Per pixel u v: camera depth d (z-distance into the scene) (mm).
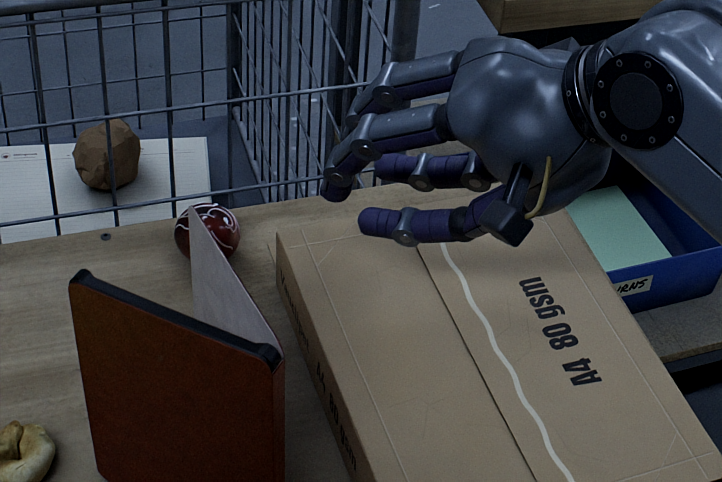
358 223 801
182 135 1920
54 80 2303
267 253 923
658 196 1895
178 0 2593
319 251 856
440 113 700
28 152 1690
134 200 1646
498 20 1162
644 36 567
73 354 812
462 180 807
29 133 2166
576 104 673
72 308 644
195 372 636
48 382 789
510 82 681
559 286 862
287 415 802
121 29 2475
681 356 1682
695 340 1696
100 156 1601
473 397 769
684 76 557
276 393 628
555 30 1234
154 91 2324
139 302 627
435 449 731
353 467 755
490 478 720
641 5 1216
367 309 818
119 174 1629
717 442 1831
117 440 702
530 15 1165
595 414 771
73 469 737
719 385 1927
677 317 1728
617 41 590
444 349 799
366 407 750
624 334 833
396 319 814
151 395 662
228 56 1004
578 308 847
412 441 734
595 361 809
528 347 810
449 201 919
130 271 884
